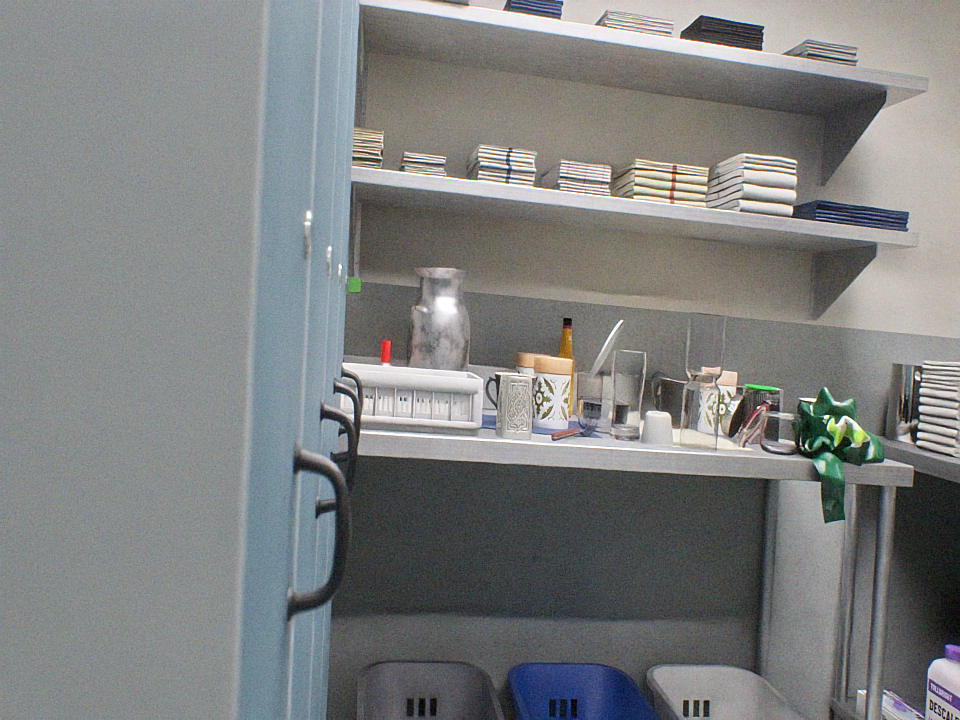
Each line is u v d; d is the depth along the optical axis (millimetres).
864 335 2482
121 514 336
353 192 1910
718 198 2190
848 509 2446
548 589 2338
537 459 1677
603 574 2365
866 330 2482
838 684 2456
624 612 2380
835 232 2080
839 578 2495
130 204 333
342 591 2238
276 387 447
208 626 343
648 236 2353
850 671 2512
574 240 2316
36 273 327
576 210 2012
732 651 2443
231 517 344
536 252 2299
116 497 335
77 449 332
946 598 2561
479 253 2271
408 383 1656
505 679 2326
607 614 2371
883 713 2279
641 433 1989
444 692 2193
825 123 2422
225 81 337
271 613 477
